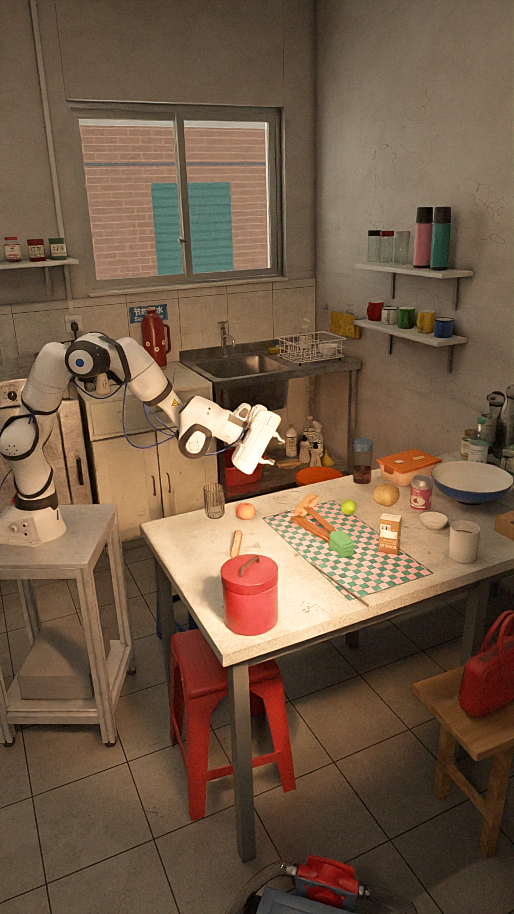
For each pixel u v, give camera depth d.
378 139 3.076
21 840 1.758
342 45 3.196
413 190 2.915
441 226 2.640
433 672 2.355
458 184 2.653
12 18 2.792
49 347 1.749
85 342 1.694
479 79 2.447
